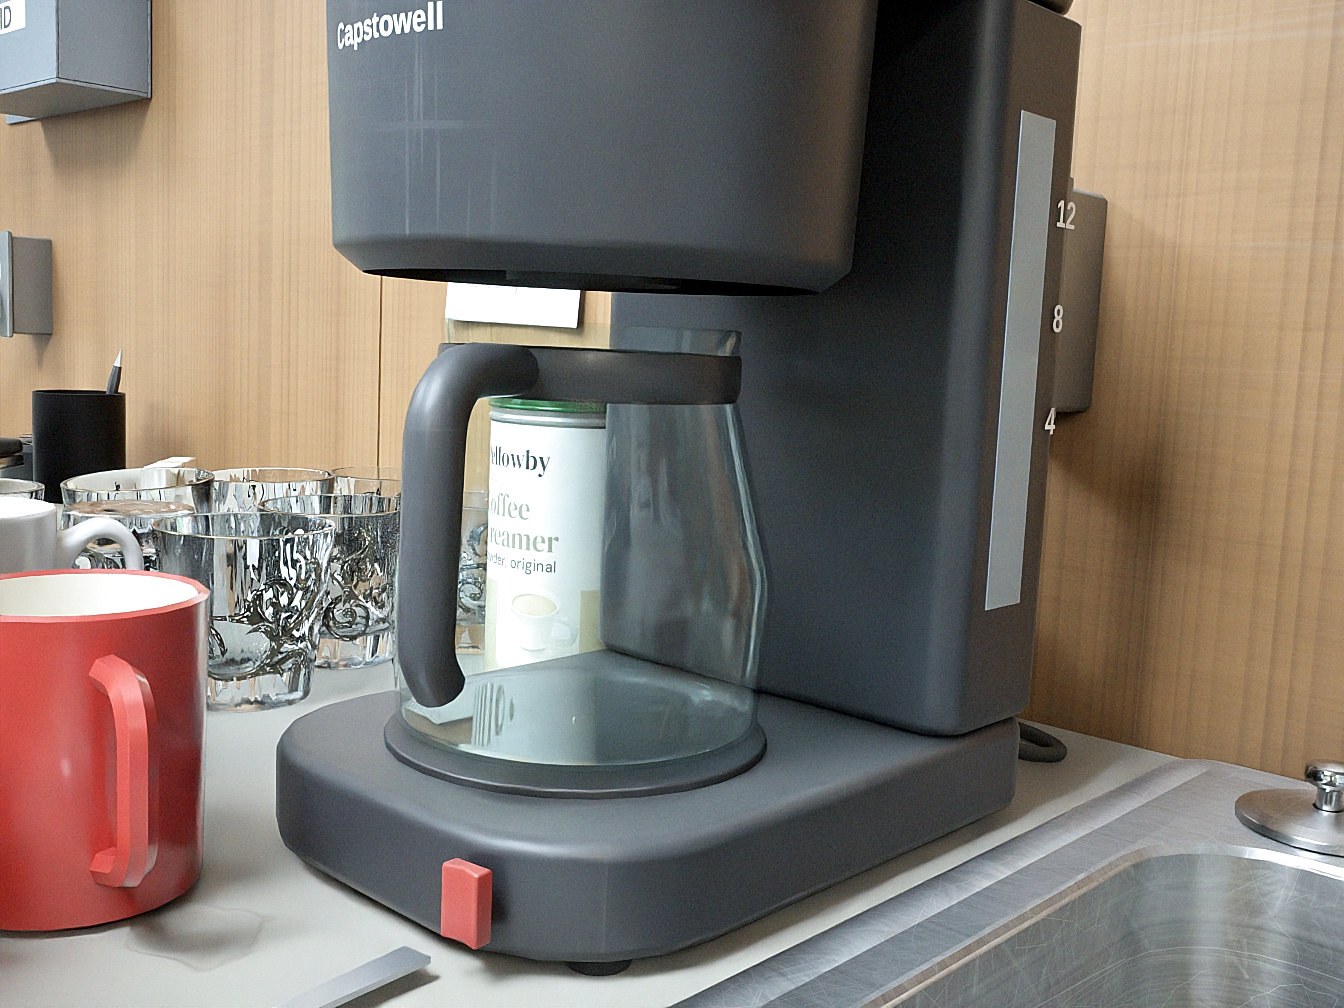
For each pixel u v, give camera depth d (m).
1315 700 0.590
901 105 0.485
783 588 0.534
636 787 0.419
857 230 0.501
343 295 1.082
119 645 0.394
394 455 1.046
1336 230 0.574
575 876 0.378
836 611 0.517
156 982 0.374
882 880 0.468
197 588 0.439
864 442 0.504
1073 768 0.605
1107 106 0.640
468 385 0.378
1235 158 0.601
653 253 0.380
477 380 0.382
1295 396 0.589
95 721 0.393
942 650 0.488
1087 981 0.473
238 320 1.195
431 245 0.388
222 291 1.211
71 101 1.322
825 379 0.515
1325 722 0.588
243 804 0.514
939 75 0.474
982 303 0.474
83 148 1.386
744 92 0.380
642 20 0.367
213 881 0.443
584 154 0.371
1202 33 0.608
